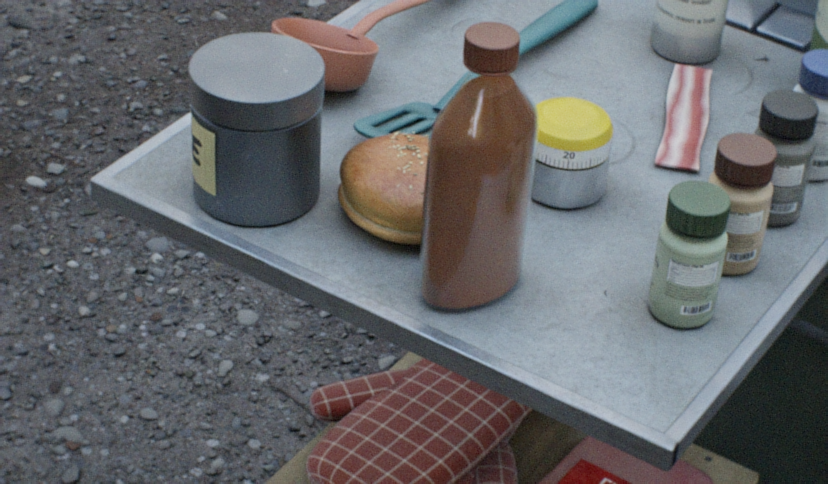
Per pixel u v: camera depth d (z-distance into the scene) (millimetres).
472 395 1642
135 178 1282
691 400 1121
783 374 1741
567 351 1153
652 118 1385
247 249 1220
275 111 1186
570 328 1172
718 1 1423
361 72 1358
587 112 1266
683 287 1154
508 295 1197
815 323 1690
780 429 1775
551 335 1165
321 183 1289
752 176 1179
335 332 2429
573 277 1216
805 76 1287
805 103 1240
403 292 1193
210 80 1198
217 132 1202
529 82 1417
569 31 1487
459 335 1160
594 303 1195
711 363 1151
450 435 1600
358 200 1215
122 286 2484
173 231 1250
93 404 2282
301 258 1216
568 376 1133
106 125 2806
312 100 1204
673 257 1146
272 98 1183
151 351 2373
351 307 1183
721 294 1210
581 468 1595
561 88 1413
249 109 1182
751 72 1451
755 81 1440
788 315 1207
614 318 1183
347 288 1191
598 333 1169
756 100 1416
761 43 1491
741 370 1152
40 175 2686
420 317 1173
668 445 1085
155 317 2432
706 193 1143
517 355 1147
